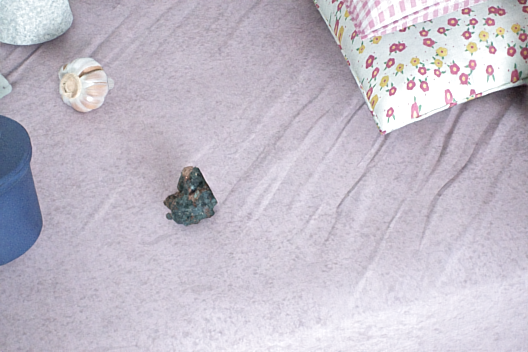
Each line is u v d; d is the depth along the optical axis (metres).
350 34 1.106
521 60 1.065
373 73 1.069
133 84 1.177
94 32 1.260
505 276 0.945
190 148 1.086
